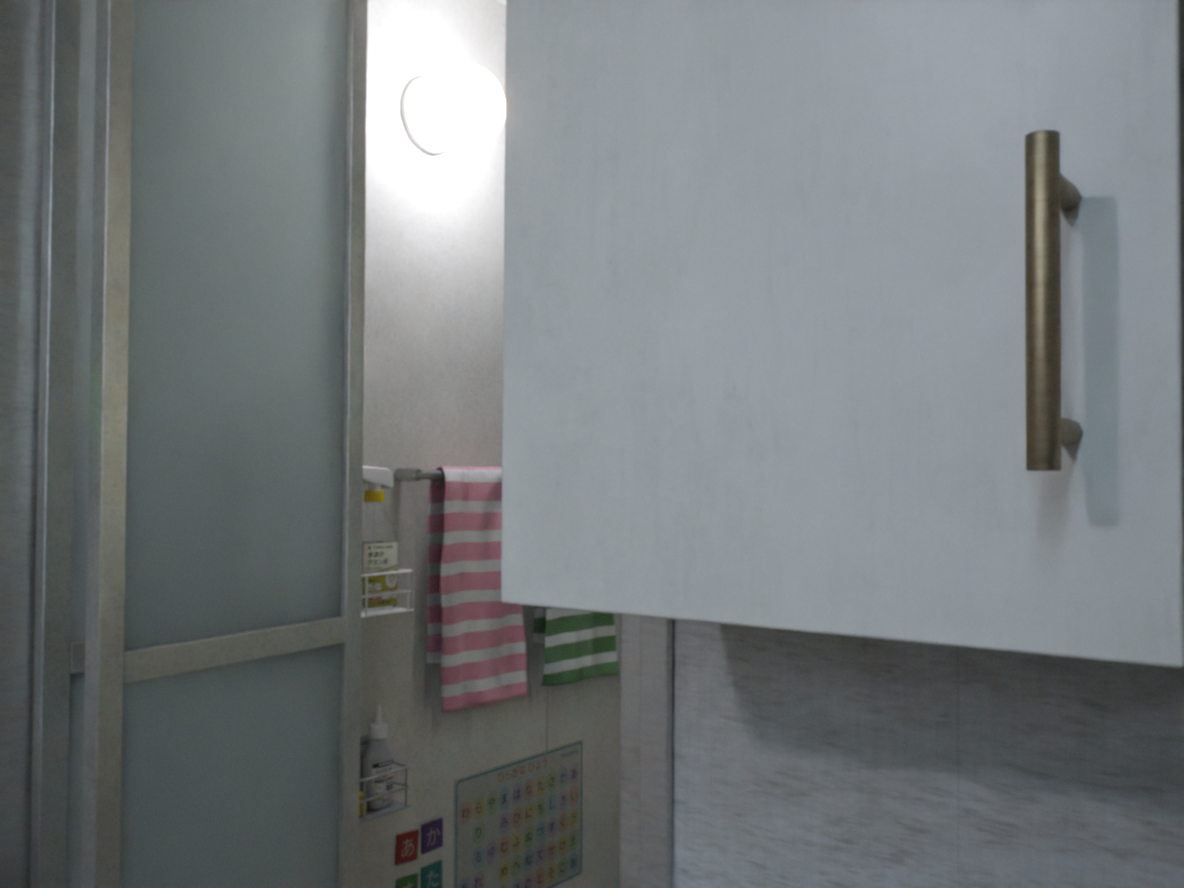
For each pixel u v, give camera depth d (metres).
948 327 0.416
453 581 2.060
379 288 2.007
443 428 2.138
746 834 0.684
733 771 0.690
